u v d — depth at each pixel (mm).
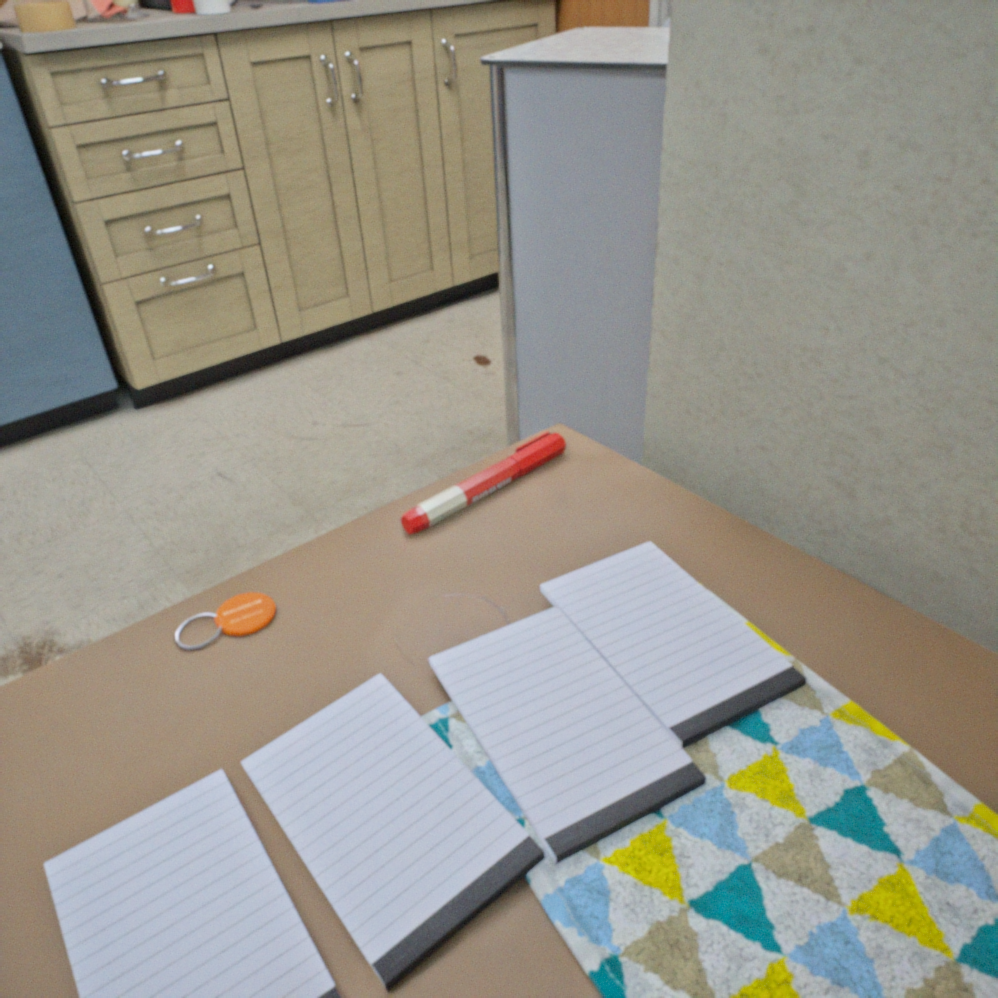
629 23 2331
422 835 341
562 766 364
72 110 1806
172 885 331
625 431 1633
